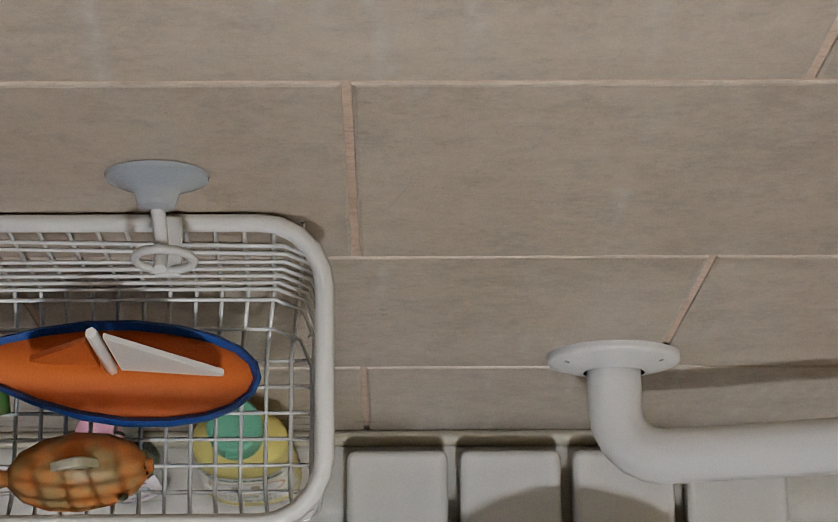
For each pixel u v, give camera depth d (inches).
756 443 48.77
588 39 31.20
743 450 48.83
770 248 42.10
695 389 54.94
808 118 34.63
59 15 30.20
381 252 42.22
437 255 42.45
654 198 38.83
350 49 31.53
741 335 49.20
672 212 39.69
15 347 43.37
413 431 59.82
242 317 47.27
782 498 58.38
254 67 32.23
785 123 34.86
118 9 29.99
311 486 38.53
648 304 46.36
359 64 32.13
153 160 36.45
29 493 42.58
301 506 38.49
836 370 52.84
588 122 34.75
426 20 30.45
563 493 59.70
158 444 59.76
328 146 35.86
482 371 52.74
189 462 44.22
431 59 31.95
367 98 33.58
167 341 43.55
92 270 42.00
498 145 35.86
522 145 35.87
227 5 29.87
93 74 32.49
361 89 33.19
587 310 46.85
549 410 57.46
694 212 39.70
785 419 58.81
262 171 37.15
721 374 53.22
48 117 34.37
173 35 30.96
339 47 31.45
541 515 58.19
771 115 34.48
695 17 30.40
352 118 34.69
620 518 58.19
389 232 40.86
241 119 34.51
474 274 43.87
